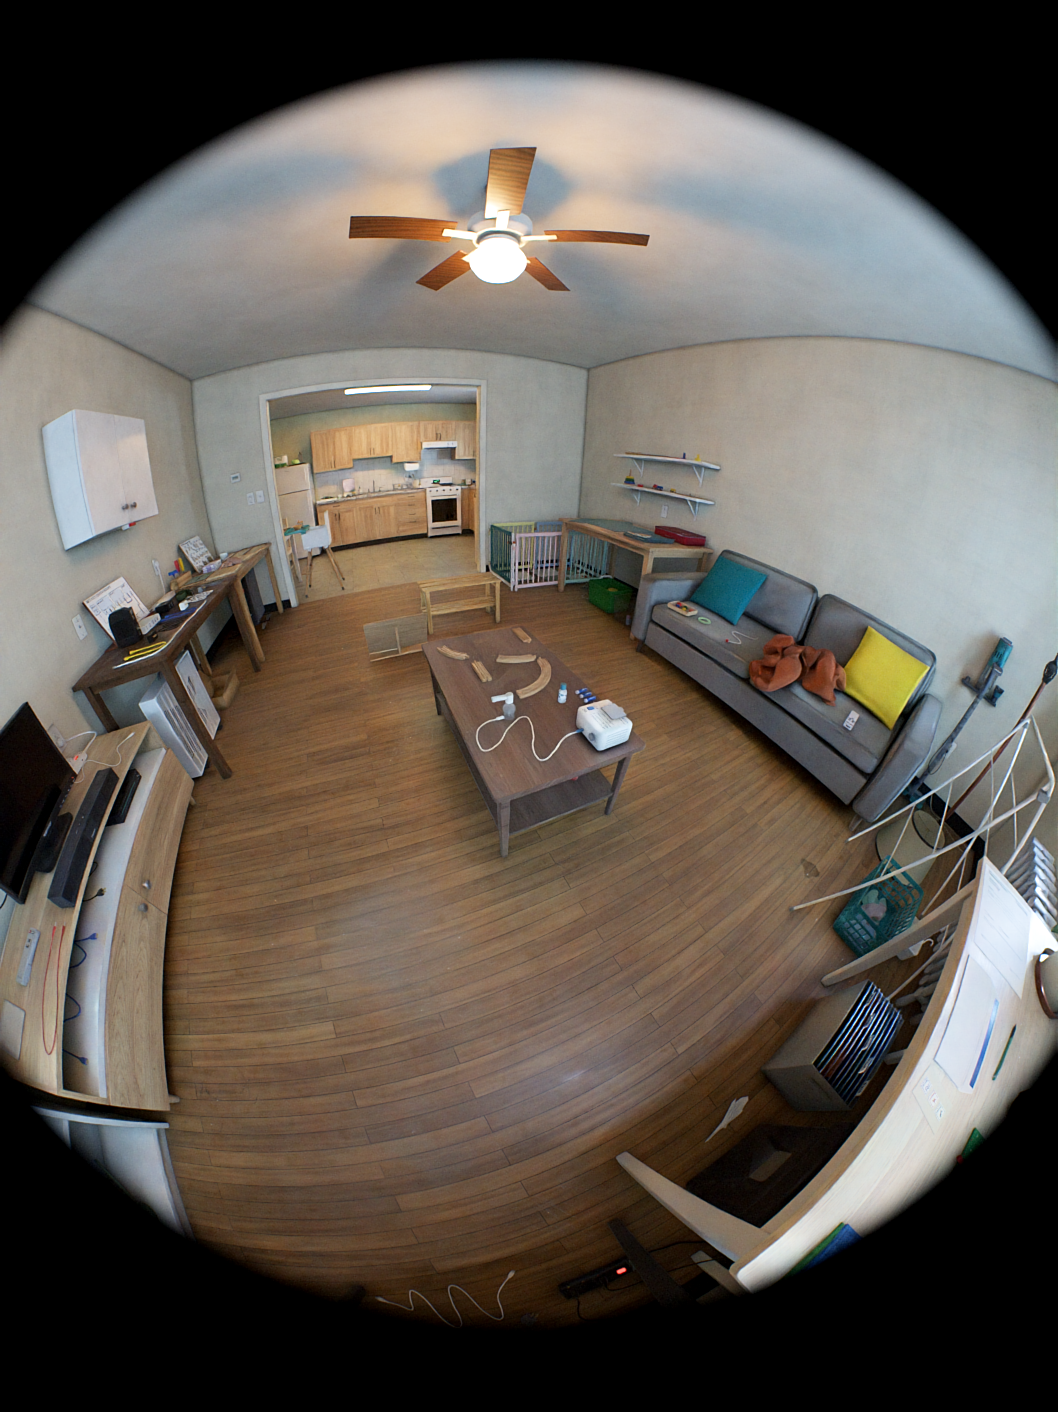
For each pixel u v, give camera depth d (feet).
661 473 9.022
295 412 12.828
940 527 3.127
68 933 0.993
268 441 7.356
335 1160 1.110
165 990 1.889
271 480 8.088
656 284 3.604
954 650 3.454
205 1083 1.274
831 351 3.358
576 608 10.570
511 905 3.575
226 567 6.826
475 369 8.651
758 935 3.062
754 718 5.585
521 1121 1.700
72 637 2.576
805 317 2.969
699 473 7.850
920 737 2.982
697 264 2.656
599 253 2.925
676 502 8.930
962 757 3.452
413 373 8.037
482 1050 2.270
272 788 4.613
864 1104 1.005
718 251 2.157
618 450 10.232
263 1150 0.946
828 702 4.385
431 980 2.815
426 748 5.569
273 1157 0.924
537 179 1.330
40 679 1.911
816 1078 1.230
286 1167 0.884
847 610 4.851
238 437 6.828
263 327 3.985
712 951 3.003
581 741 3.825
